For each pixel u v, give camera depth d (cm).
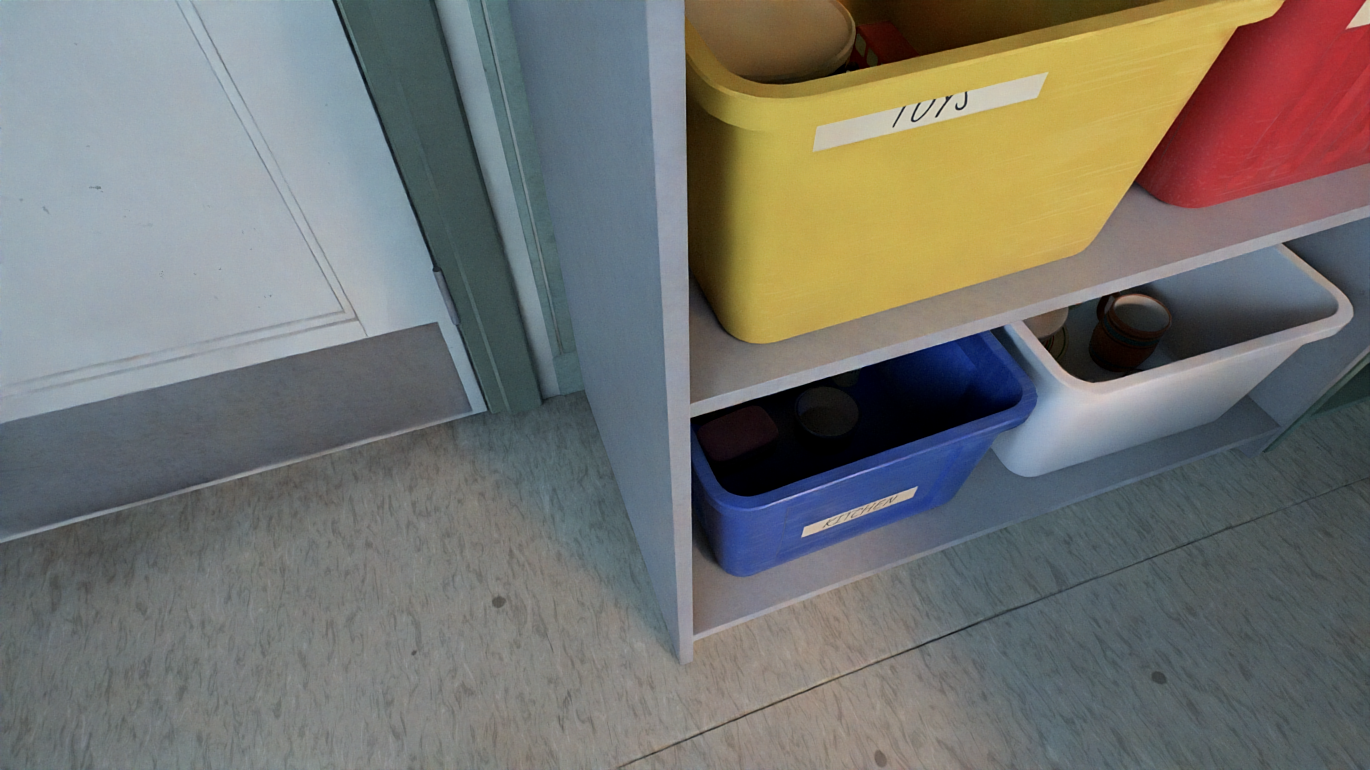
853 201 47.5
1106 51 43.8
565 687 90.2
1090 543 103.2
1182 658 94.0
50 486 95.6
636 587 97.9
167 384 90.5
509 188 87.3
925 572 100.0
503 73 77.0
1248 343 86.2
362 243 85.7
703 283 58.4
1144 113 51.8
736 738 87.0
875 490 85.0
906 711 89.3
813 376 56.5
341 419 104.3
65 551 100.2
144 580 97.9
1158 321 108.0
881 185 47.4
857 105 39.8
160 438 96.0
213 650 92.6
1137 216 66.9
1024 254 60.0
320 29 68.8
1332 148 67.3
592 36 41.5
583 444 111.6
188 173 75.2
